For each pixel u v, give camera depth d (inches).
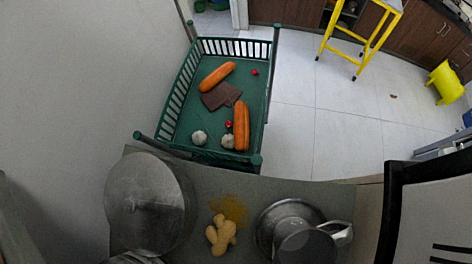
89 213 7.78
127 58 11.51
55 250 3.28
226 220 9.39
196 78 21.81
